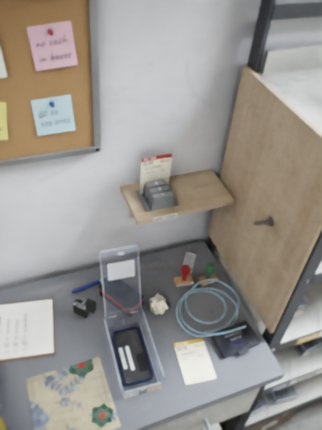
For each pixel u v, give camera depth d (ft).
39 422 2.926
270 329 3.426
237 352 3.381
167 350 3.387
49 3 2.361
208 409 3.280
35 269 3.797
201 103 3.254
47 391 3.083
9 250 3.535
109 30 2.633
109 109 2.999
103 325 3.502
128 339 3.409
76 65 2.649
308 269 2.917
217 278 3.873
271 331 3.428
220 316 3.649
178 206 3.365
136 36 2.721
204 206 3.392
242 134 3.235
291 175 2.778
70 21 2.461
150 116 3.163
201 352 3.393
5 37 2.395
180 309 3.647
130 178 3.494
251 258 3.484
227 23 2.891
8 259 3.598
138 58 2.825
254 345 3.434
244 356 3.400
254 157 3.144
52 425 2.919
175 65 2.959
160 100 3.103
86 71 2.698
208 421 3.475
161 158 3.241
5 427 2.632
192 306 3.699
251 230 3.395
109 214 3.679
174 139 3.391
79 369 3.218
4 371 3.166
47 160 3.092
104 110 2.990
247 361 3.372
